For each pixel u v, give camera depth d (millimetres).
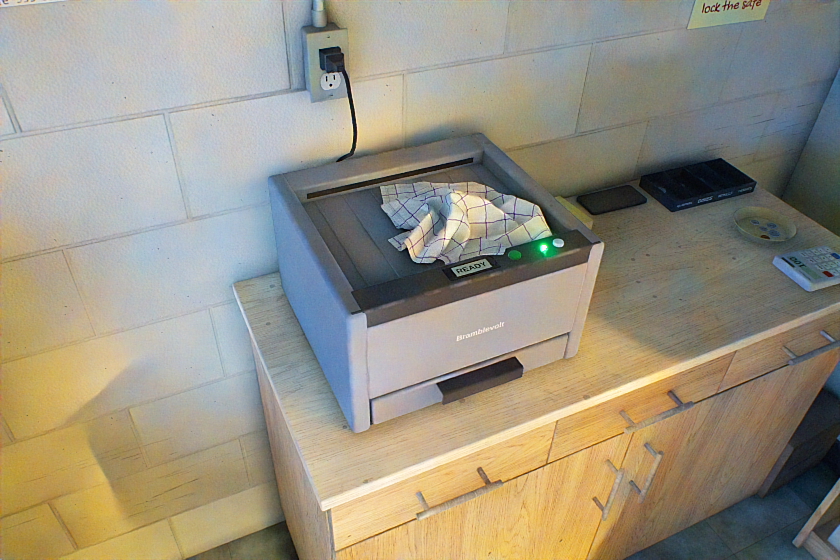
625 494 1453
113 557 1634
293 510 1512
